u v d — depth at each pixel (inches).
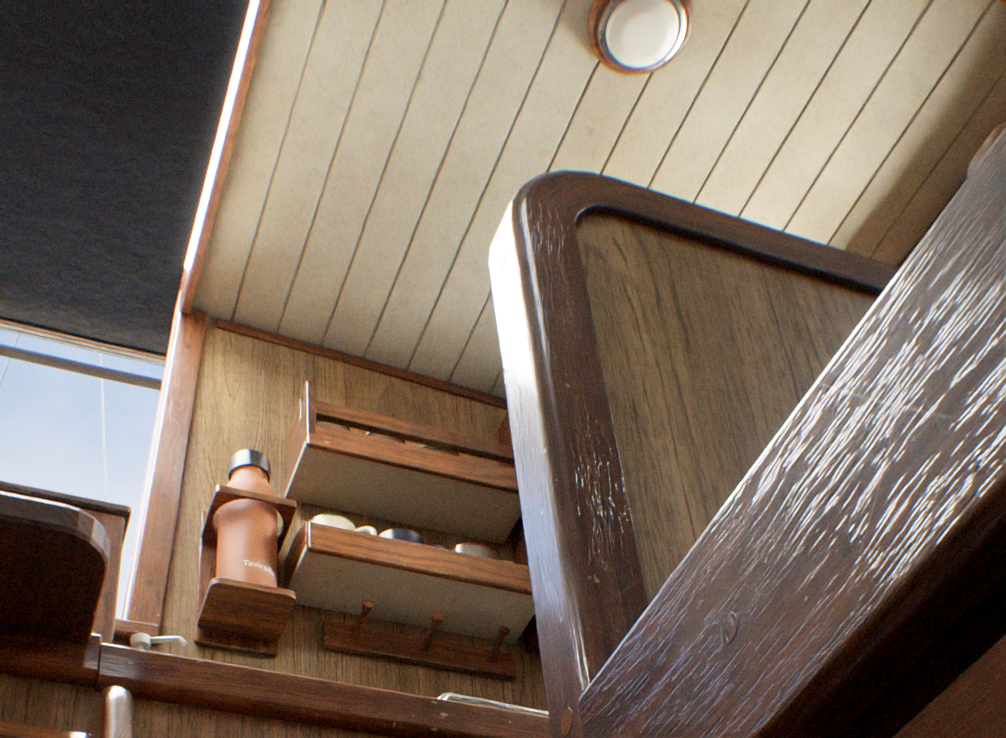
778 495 15.31
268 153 76.26
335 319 85.68
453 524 81.35
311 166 77.04
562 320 24.69
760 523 15.58
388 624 76.08
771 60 72.62
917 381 13.21
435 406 88.40
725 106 74.70
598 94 74.09
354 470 77.07
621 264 26.90
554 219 26.56
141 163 97.16
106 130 94.91
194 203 100.03
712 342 26.50
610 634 20.45
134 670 49.72
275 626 70.60
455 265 82.72
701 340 26.39
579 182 27.72
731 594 15.96
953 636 14.13
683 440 24.30
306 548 70.92
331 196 78.63
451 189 78.52
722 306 27.40
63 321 109.02
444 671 75.62
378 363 88.47
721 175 78.05
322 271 82.76
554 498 22.07
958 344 12.70
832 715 14.40
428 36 71.20
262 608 69.33
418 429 80.02
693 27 71.18
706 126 75.65
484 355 88.30
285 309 85.00
